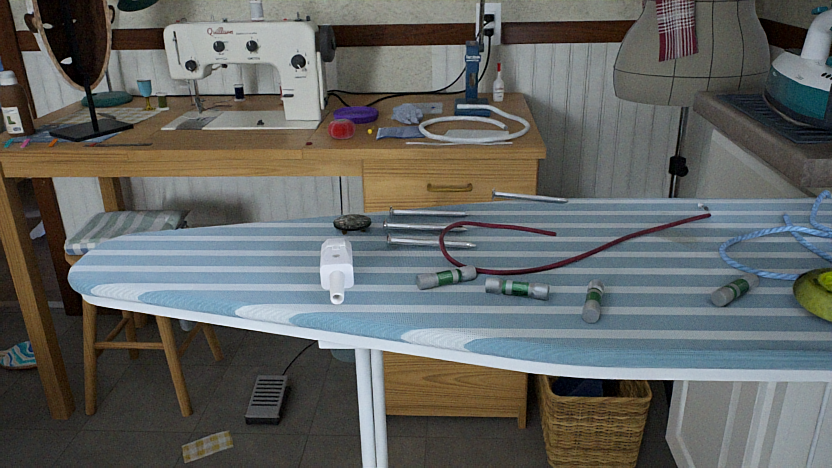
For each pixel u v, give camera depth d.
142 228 1.754
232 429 1.777
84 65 1.608
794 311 0.541
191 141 1.541
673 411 1.453
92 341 1.782
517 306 0.559
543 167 2.063
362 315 0.551
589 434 1.559
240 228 0.728
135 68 2.014
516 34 1.904
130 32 1.962
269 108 1.839
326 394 1.907
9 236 1.619
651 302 0.560
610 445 1.575
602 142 2.022
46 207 2.190
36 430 1.791
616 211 0.749
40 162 1.550
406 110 1.629
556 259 0.639
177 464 1.661
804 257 0.632
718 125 1.143
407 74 1.976
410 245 0.666
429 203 1.506
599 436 1.560
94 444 1.735
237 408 1.858
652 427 1.747
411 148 1.448
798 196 0.933
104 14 1.580
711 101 1.180
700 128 1.989
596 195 2.088
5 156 1.506
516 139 1.495
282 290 0.594
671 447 1.466
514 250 0.660
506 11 1.892
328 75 1.990
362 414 0.663
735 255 0.639
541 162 2.057
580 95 1.972
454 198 1.498
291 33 1.597
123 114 1.808
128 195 2.176
